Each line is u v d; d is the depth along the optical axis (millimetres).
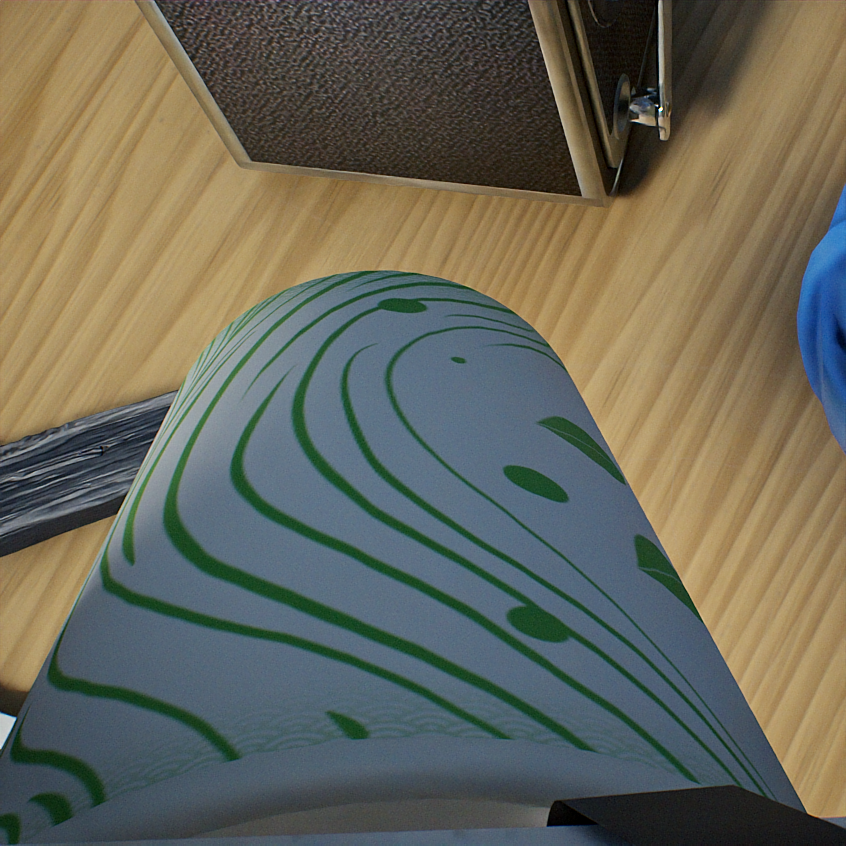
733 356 317
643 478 309
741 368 316
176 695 112
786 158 335
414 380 164
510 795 98
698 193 334
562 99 290
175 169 353
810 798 280
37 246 349
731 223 330
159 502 152
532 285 330
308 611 118
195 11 287
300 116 314
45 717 122
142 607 129
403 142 315
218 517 139
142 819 96
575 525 142
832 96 340
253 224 344
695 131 340
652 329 322
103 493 311
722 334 320
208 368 187
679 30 352
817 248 194
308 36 287
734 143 338
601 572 135
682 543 303
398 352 172
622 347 321
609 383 318
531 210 337
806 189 331
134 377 332
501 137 306
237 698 109
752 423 311
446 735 103
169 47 300
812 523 301
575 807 80
